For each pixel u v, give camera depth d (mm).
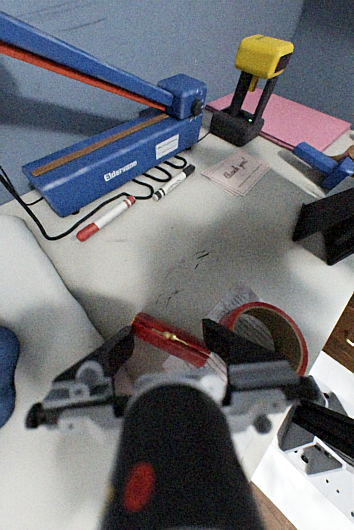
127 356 168
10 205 335
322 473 333
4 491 128
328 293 267
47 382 161
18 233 250
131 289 262
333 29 575
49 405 101
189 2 353
